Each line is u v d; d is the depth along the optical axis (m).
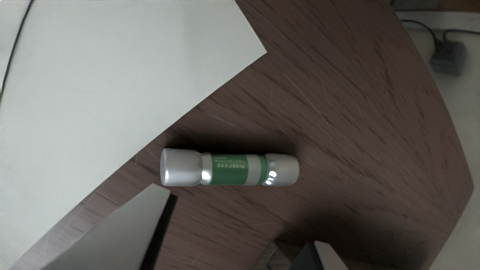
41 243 0.096
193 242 0.121
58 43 0.082
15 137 0.083
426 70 0.151
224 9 0.100
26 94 0.082
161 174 0.102
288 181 0.114
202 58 0.102
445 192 0.203
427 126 0.164
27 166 0.087
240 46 0.106
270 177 0.111
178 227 0.117
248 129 0.116
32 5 0.074
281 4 0.108
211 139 0.112
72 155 0.094
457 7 0.699
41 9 0.076
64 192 0.095
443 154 0.184
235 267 0.133
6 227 0.088
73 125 0.091
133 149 0.102
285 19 0.110
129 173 0.104
